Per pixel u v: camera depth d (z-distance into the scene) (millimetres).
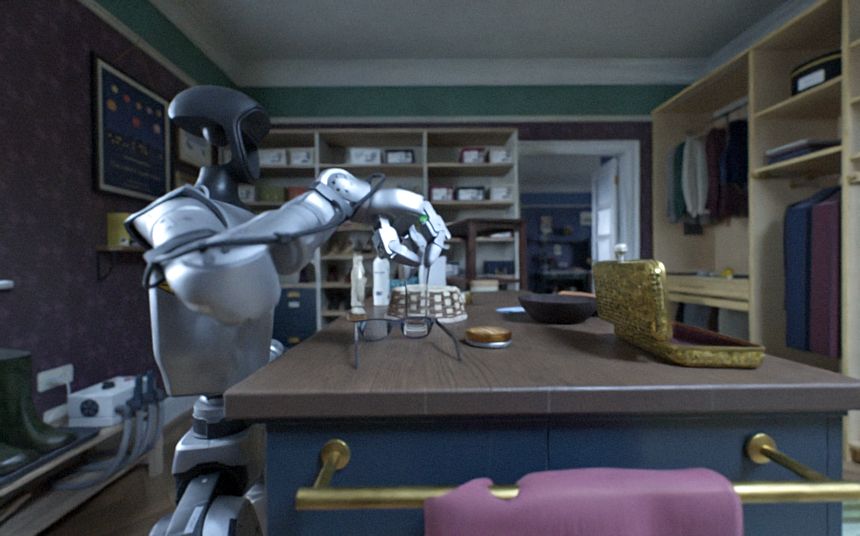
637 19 2422
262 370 402
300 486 354
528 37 2605
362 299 734
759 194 2102
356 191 414
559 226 7753
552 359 436
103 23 1729
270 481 354
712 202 2443
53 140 1488
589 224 7733
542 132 3035
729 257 2857
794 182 2091
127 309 1854
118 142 1796
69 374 1538
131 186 1874
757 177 2098
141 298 1947
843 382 345
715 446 357
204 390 473
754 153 2100
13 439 1199
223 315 270
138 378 1447
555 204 7750
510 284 2831
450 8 2300
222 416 504
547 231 7741
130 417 1398
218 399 512
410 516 355
